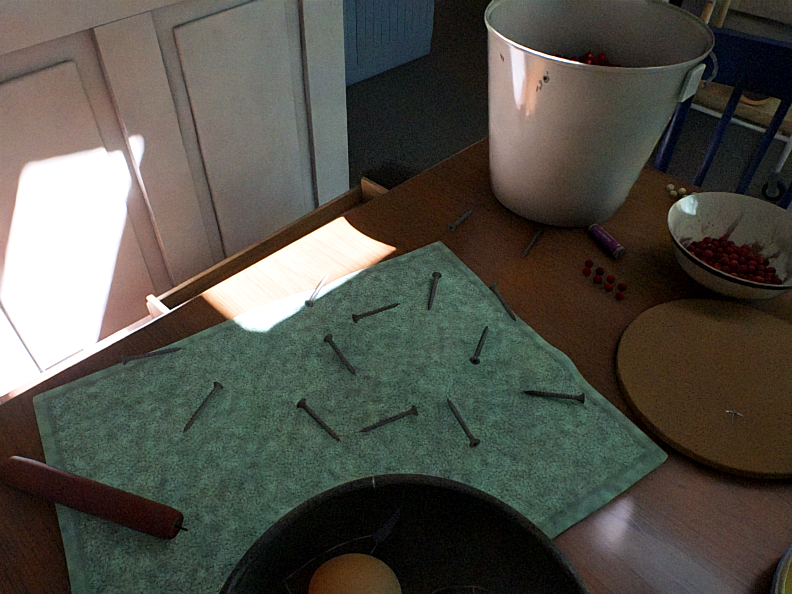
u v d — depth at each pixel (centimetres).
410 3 264.7
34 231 87.0
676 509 44.6
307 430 48.1
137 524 40.5
